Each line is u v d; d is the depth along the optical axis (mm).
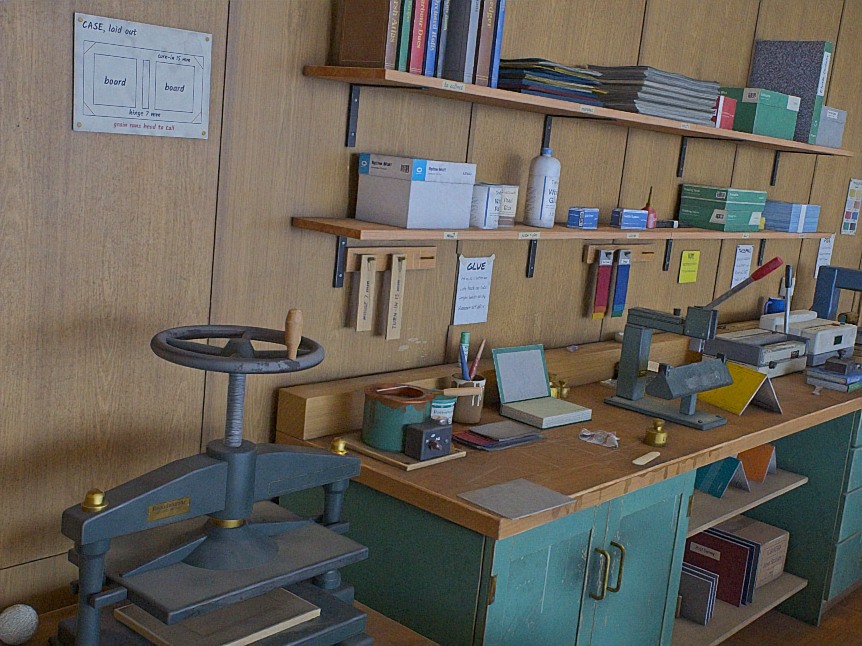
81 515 1617
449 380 2677
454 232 2410
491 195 2560
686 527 2648
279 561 1834
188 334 1871
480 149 2788
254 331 1931
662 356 3559
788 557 3788
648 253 3506
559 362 3065
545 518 2067
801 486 3738
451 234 2403
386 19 2169
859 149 4945
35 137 1838
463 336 2770
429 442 2222
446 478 2154
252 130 2196
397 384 2376
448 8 2292
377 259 2531
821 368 3632
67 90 1866
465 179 2456
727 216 3544
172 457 2202
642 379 2973
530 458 2359
